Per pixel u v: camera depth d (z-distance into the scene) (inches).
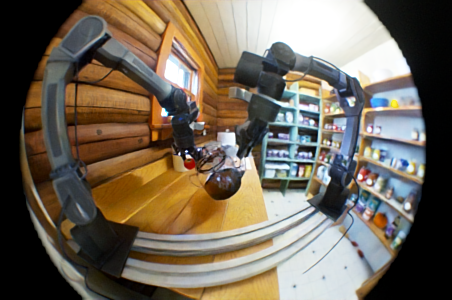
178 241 6.83
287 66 6.92
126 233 5.48
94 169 8.44
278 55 5.86
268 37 31.22
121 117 12.93
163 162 23.35
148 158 20.17
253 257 5.52
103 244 2.81
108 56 2.90
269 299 2.36
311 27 15.78
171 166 26.67
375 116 15.01
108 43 2.29
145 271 3.28
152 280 2.75
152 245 5.57
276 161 74.57
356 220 19.27
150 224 9.02
